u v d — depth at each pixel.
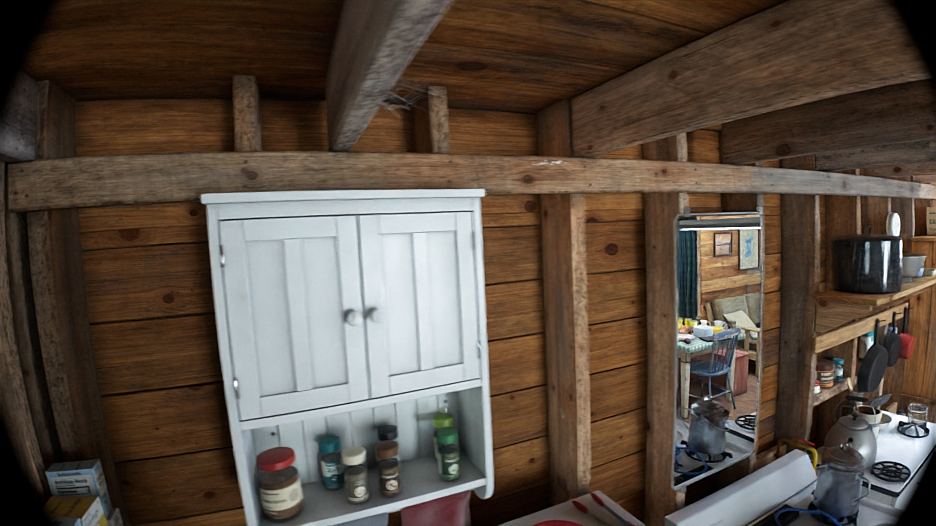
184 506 0.931
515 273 1.248
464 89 1.008
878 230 1.978
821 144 1.066
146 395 0.895
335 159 0.853
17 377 0.620
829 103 1.031
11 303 0.666
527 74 0.927
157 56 0.679
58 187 0.662
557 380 1.255
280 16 0.607
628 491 1.474
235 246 0.689
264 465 0.746
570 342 1.181
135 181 0.715
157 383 0.905
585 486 1.203
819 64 0.555
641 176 1.166
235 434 0.699
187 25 0.593
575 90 1.051
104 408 0.859
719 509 1.314
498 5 0.625
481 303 0.868
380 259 0.784
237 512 0.980
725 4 0.618
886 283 1.479
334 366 0.768
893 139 0.893
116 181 0.702
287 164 0.818
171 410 0.917
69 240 0.778
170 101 0.888
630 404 1.450
